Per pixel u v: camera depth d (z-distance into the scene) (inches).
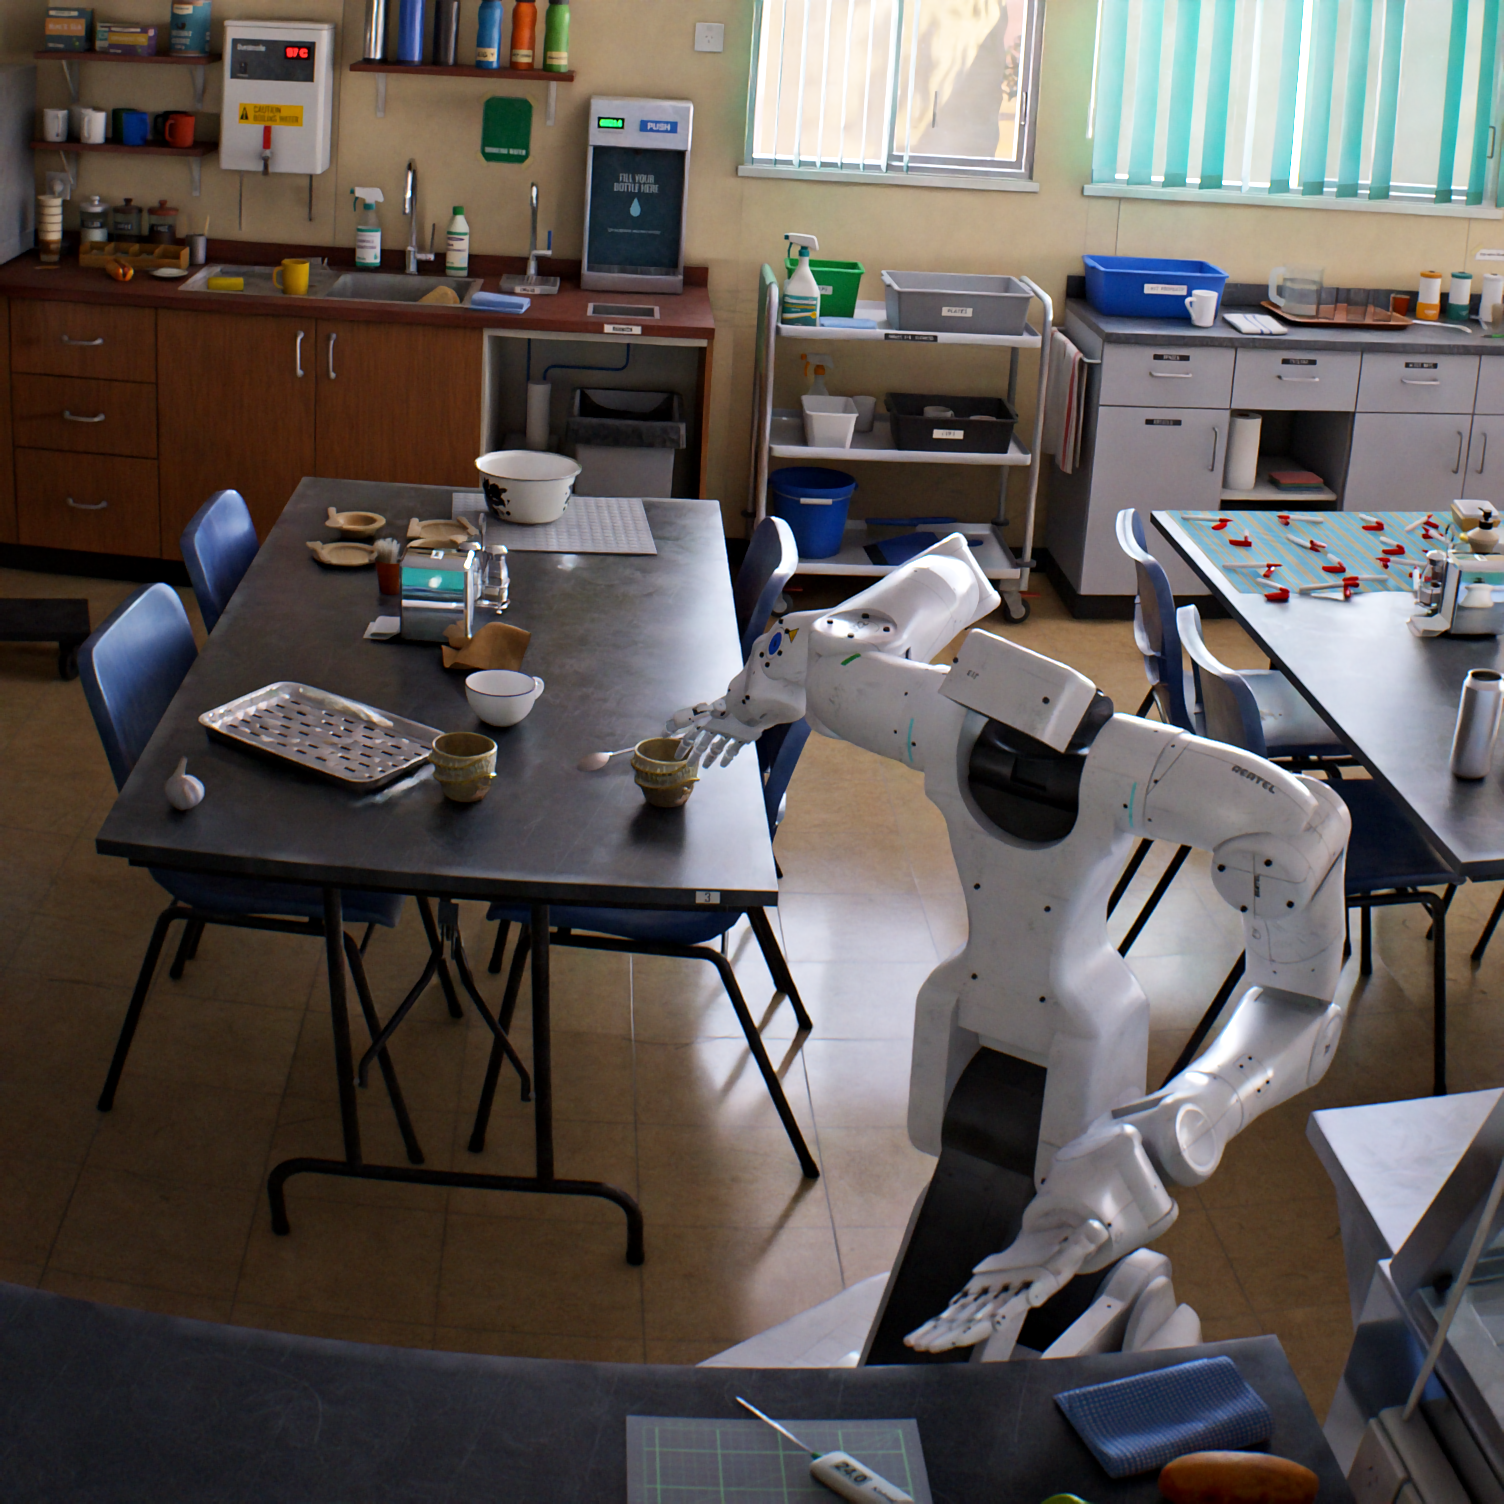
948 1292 66.93
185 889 104.95
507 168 228.07
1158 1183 53.49
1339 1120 63.29
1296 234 241.13
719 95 229.98
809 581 233.47
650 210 229.01
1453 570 138.00
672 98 229.35
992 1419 52.76
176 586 207.89
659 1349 90.75
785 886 152.43
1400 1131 62.30
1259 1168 112.58
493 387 220.23
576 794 102.02
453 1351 87.88
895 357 236.99
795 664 88.43
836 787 173.44
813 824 165.01
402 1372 52.08
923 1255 68.04
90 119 212.42
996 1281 48.59
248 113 215.95
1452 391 224.59
